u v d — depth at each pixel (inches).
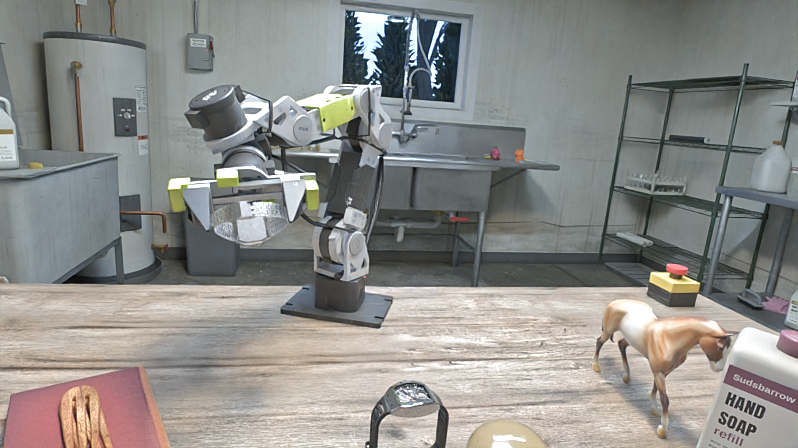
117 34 117.65
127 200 108.02
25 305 29.28
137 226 111.33
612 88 146.28
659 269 151.79
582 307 35.94
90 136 101.04
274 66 126.50
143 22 118.14
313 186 21.38
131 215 109.51
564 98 144.08
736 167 124.98
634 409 22.94
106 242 91.74
